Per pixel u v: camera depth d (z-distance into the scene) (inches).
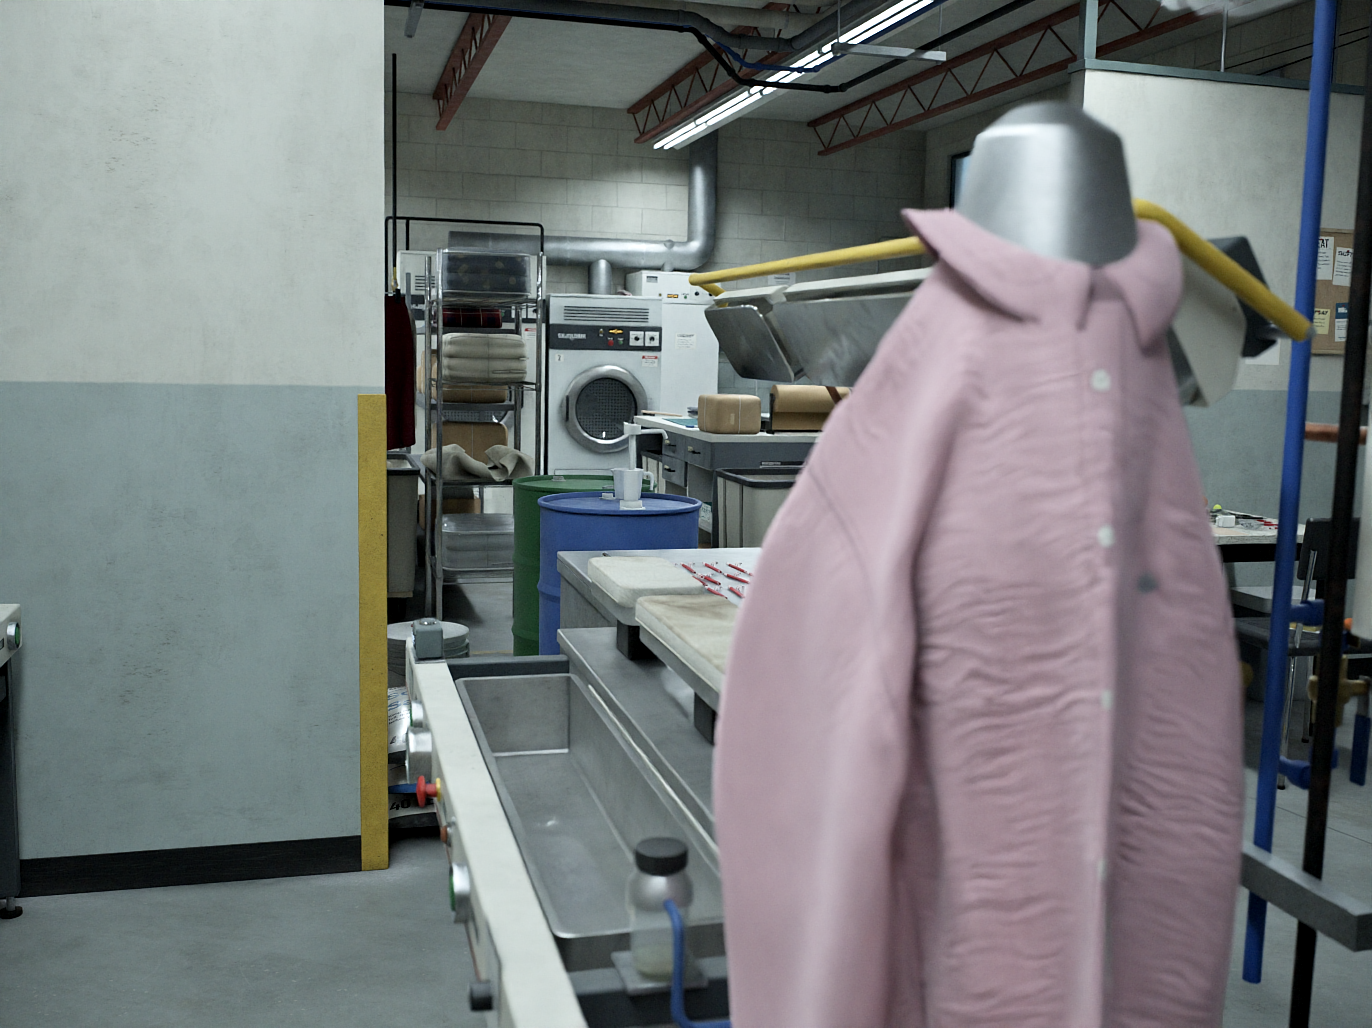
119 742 123.71
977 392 29.88
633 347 366.49
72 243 117.53
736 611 75.96
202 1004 104.13
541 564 147.93
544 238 403.06
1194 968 30.81
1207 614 30.24
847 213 437.07
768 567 33.91
